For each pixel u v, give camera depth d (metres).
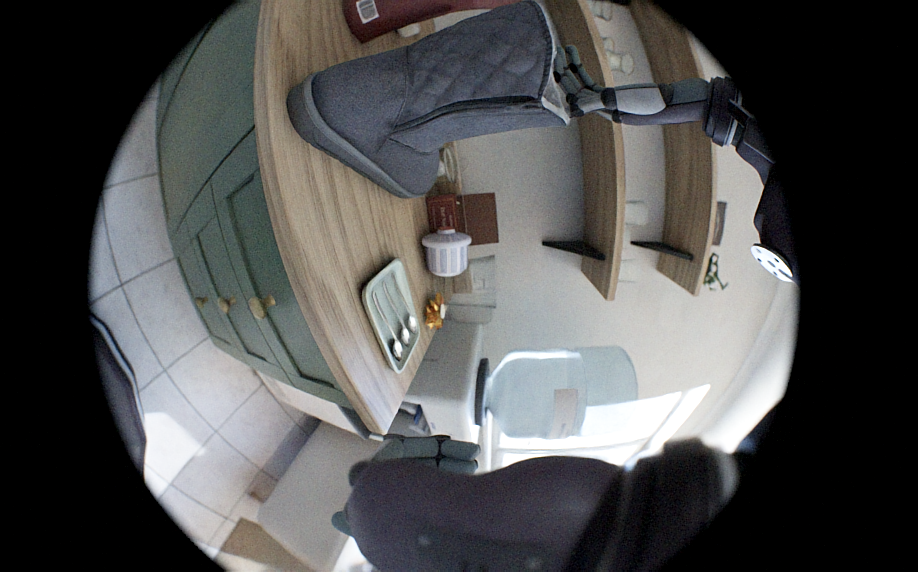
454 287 0.662
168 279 0.368
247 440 0.574
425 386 0.442
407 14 0.135
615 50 0.246
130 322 0.214
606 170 0.325
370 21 0.138
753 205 0.228
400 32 0.251
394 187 0.270
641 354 0.610
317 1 0.081
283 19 0.065
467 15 0.304
